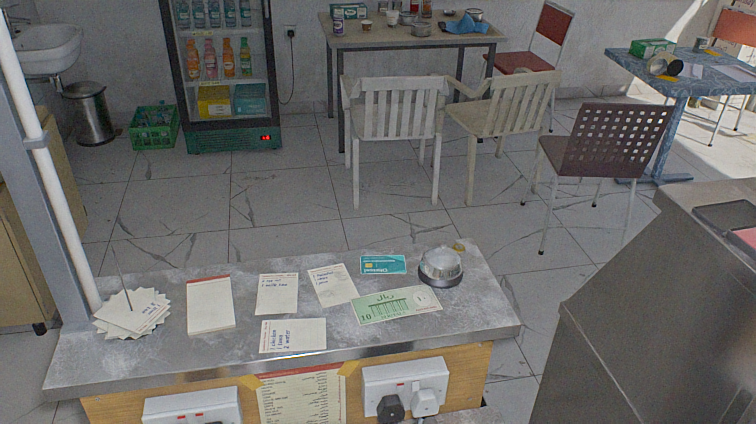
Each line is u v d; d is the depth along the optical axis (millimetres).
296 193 3254
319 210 3115
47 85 3481
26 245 2069
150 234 2886
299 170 3475
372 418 1030
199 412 862
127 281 994
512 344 2331
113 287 980
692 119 4306
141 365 840
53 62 2786
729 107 4465
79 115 3521
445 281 999
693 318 903
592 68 4464
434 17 3726
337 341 892
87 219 2767
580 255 2845
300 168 3496
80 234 2649
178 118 3917
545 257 2823
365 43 3245
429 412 948
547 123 4159
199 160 3544
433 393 937
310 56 3940
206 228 2944
